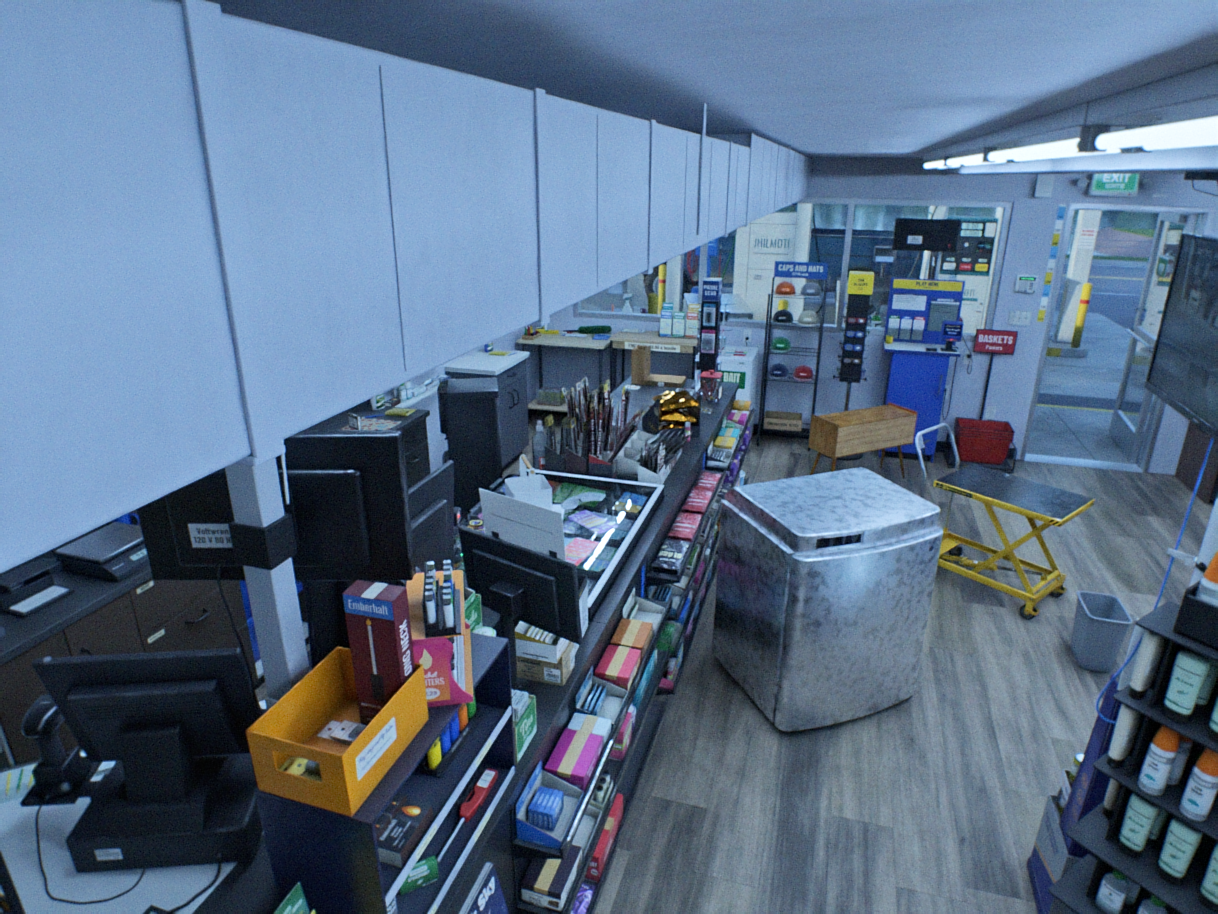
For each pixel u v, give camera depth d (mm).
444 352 671
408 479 4676
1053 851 2415
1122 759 1809
